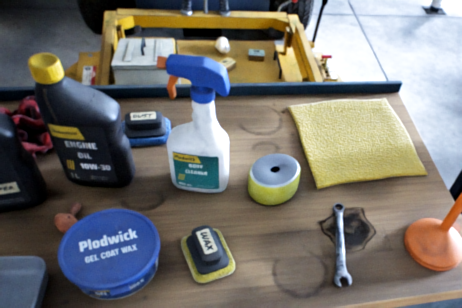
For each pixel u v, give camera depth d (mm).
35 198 740
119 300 677
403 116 1045
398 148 965
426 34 2965
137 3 2004
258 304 705
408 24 3013
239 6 2114
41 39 2367
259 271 741
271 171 849
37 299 630
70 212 738
